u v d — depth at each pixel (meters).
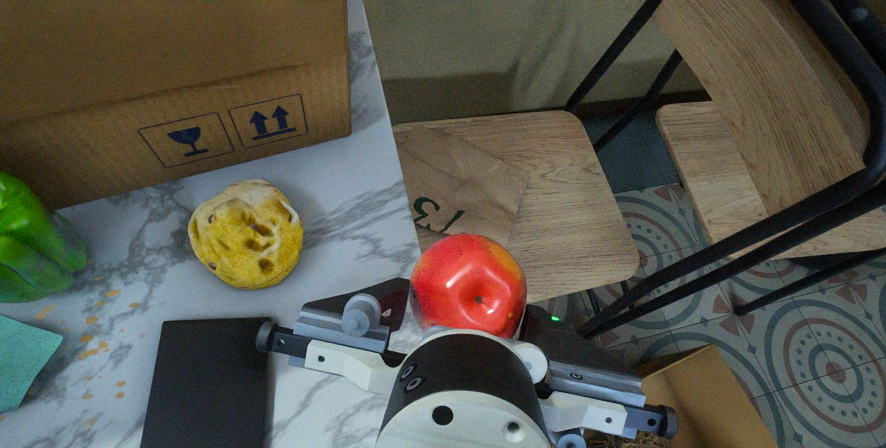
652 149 1.446
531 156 0.809
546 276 0.713
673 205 1.361
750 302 1.184
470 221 0.699
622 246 0.755
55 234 0.294
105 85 0.282
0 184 0.278
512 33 1.042
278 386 0.336
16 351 0.313
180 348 0.331
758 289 1.276
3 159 0.306
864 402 1.174
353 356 0.191
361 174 0.424
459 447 0.132
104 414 0.314
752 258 0.686
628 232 0.768
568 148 0.828
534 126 0.840
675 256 1.284
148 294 0.352
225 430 0.313
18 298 0.304
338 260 0.385
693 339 1.184
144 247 0.367
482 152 0.792
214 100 0.333
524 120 0.843
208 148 0.376
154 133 0.338
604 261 0.738
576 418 0.188
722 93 0.614
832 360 1.213
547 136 0.834
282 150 0.418
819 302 1.285
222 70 0.307
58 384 0.318
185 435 0.308
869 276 1.348
